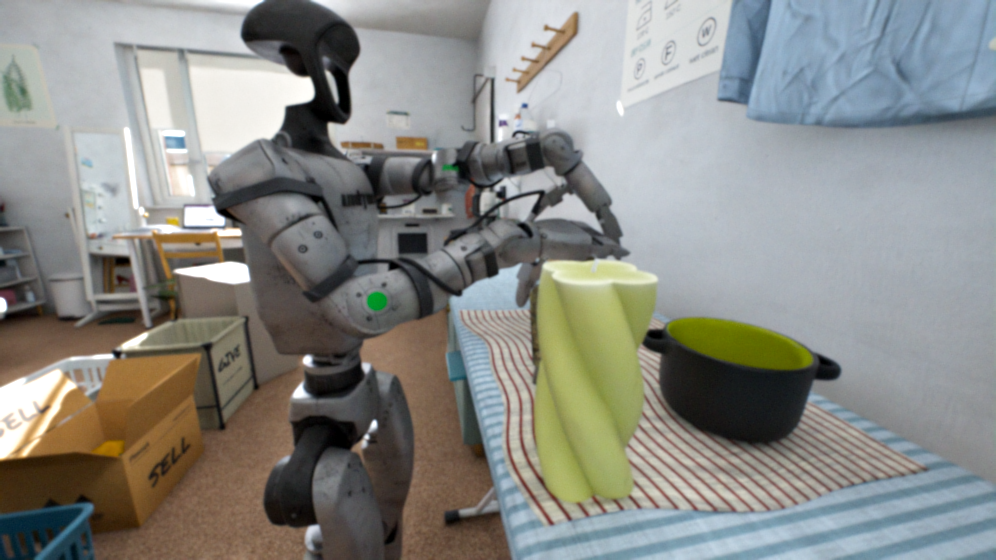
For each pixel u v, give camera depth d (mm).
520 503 236
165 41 2869
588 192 547
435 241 3683
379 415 696
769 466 269
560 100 1411
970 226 365
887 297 433
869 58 355
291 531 1151
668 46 792
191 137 3129
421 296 389
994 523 225
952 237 378
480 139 3109
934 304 393
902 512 232
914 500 242
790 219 544
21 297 3002
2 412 1122
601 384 218
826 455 281
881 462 274
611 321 201
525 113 1882
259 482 1341
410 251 3582
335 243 381
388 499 756
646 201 892
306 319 481
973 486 254
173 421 1321
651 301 211
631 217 958
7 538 1114
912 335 412
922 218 400
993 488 254
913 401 413
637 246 936
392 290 385
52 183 2918
